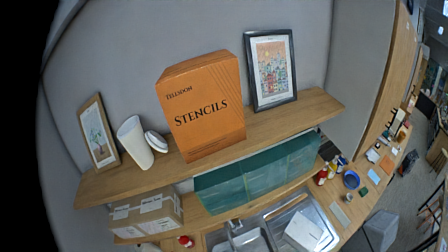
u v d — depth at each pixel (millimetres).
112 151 290
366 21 362
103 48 186
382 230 723
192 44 358
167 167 333
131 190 261
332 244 729
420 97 3177
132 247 474
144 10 227
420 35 1703
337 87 622
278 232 850
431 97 3446
